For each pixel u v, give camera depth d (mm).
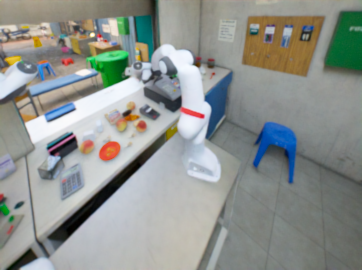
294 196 1356
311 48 1403
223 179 784
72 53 6584
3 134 835
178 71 702
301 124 1632
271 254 1047
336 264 995
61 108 1353
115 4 1295
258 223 1199
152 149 1381
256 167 1609
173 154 931
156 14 1610
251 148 1830
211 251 1073
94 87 3525
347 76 1299
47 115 1270
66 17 1063
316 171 1547
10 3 839
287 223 1191
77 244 587
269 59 1669
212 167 785
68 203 679
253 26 1652
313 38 1376
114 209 685
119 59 2882
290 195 1364
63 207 666
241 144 1890
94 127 1122
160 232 608
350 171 1454
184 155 862
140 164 1704
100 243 586
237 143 1906
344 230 1141
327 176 1498
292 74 1568
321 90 1443
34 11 926
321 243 1084
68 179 763
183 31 1911
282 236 1126
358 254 1030
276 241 1104
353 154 1406
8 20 858
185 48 2023
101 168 825
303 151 1689
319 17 1313
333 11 1255
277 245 1085
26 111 2758
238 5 1752
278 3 1492
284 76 1623
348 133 1392
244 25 1765
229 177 791
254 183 1469
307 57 1440
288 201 1323
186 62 735
